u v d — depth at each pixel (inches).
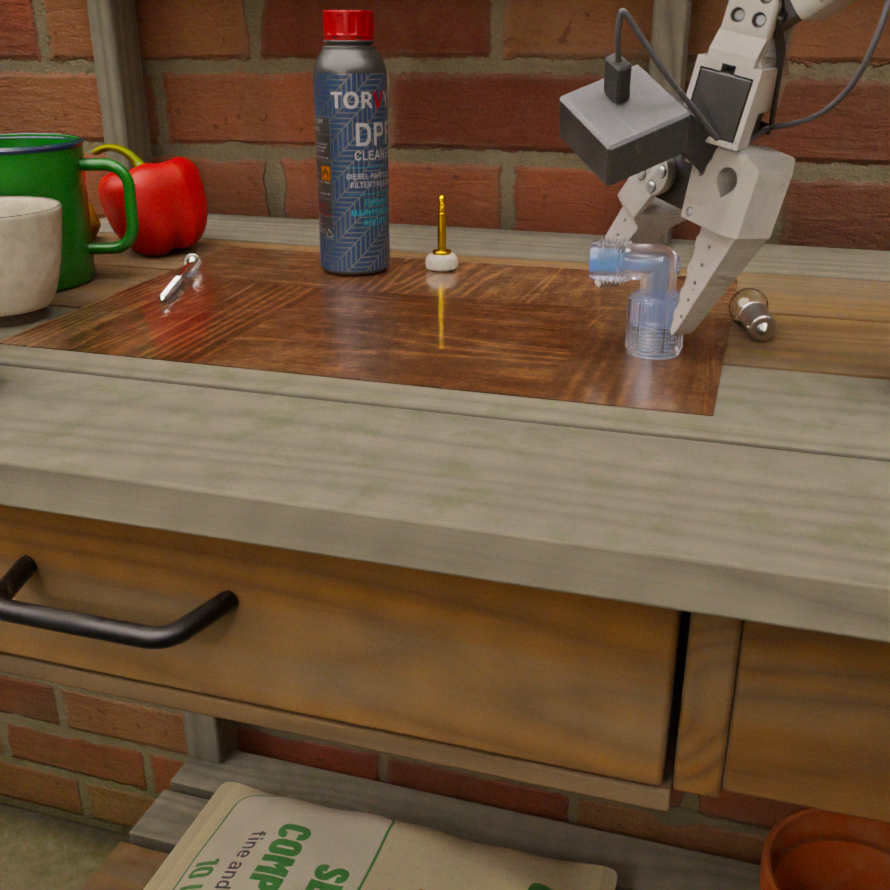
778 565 13.19
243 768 45.52
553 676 16.58
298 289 26.86
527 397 19.13
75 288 27.18
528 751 17.32
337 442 17.12
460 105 34.24
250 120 36.72
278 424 17.89
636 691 16.21
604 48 32.20
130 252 31.44
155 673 19.33
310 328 23.42
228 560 17.75
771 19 17.31
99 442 17.16
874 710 15.15
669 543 13.75
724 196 18.65
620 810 43.33
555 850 40.93
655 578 13.65
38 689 51.71
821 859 35.27
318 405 18.78
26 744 53.63
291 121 36.26
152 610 18.74
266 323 23.83
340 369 20.64
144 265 29.73
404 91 34.64
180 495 15.59
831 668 15.11
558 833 41.79
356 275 28.20
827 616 13.11
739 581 13.30
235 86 36.41
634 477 15.75
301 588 17.49
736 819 41.70
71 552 18.82
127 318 24.28
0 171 24.96
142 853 40.86
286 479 15.74
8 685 52.30
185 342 22.43
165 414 18.38
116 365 21.03
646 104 17.23
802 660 15.20
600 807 43.60
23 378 20.28
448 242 32.66
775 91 18.68
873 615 12.91
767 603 13.29
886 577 12.89
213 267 29.33
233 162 37.54
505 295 26.18
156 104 37.61
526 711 17.01
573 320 23.96
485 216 35.41
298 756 47.91
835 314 24.47
